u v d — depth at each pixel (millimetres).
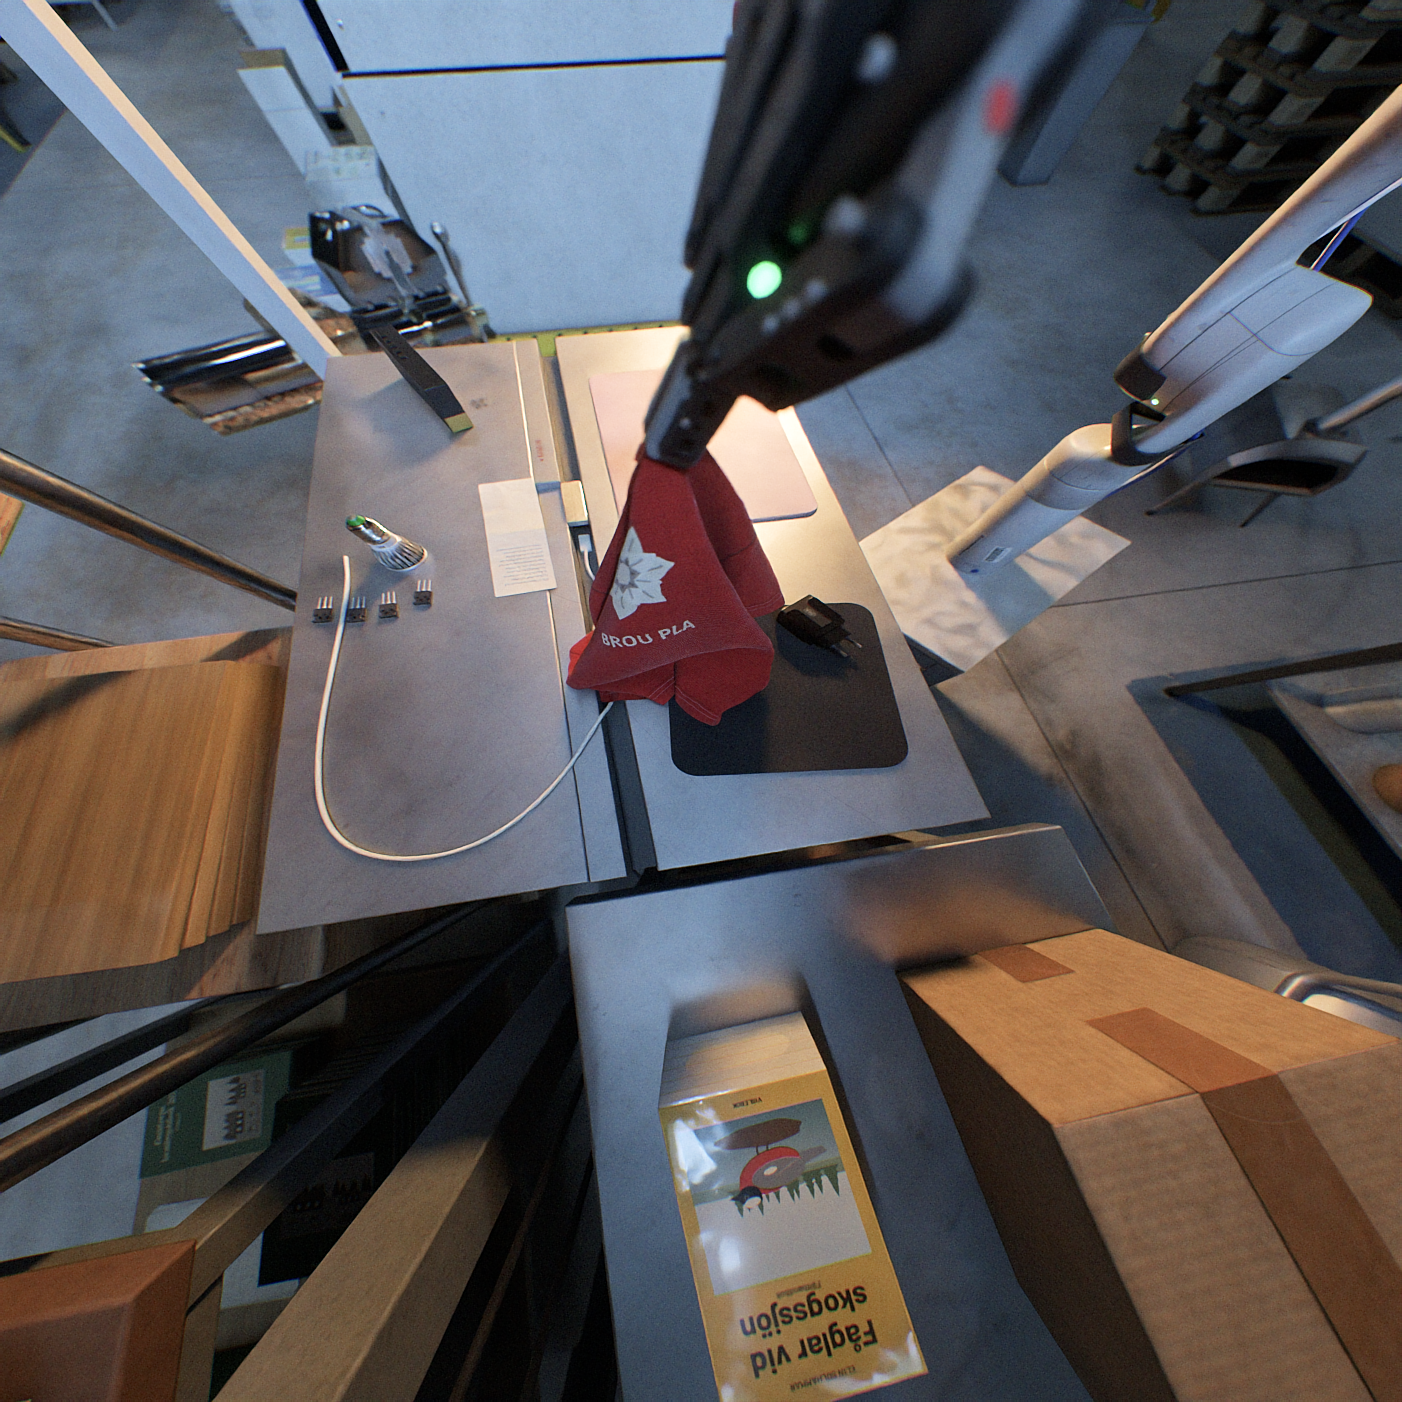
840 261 62
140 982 430
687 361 109
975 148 54
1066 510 428
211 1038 368
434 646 354
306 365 1216
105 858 408
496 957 749
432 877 289
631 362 494
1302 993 597
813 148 67
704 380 109
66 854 409
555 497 428
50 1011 420
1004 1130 241
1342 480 1187
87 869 404
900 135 58
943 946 359
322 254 1119
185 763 442
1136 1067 218
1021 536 476
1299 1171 188
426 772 315
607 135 1159
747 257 82
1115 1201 185
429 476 426
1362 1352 168
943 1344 276
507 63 1024
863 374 84
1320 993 604
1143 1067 217
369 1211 289
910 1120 317
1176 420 317
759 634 273
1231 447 1209
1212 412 309
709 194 87
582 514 409
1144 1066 218
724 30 1023
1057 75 51
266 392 1207
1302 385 1199
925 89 53
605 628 250
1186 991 267
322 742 322
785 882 377
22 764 441
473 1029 702
